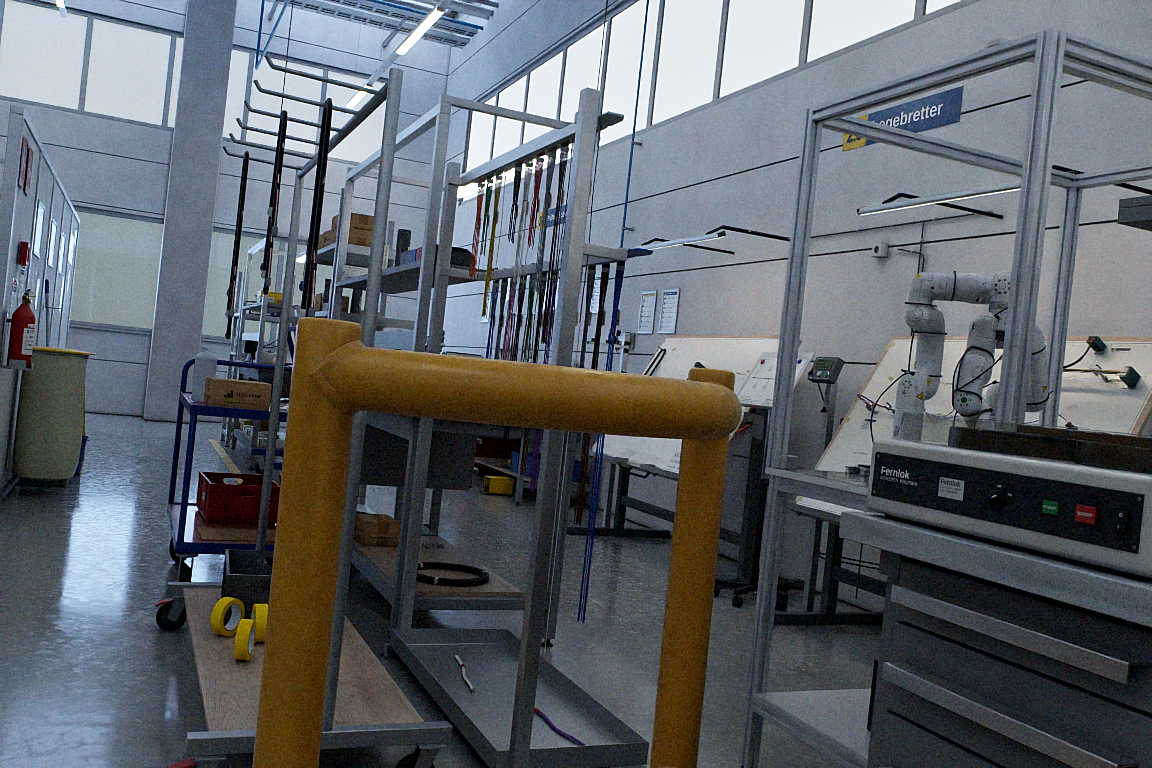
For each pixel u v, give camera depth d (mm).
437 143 3559
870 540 1434
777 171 6342
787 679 3749
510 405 1191
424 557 4322
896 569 1451
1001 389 2054
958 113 4951
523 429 3762
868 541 1438
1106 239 4121
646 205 7969
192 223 12156
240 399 3867
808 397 5828
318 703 1229
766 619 2742
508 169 3257
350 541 2292
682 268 7338
